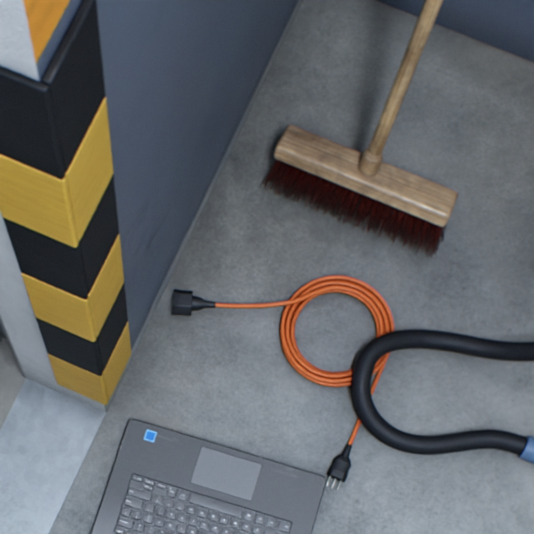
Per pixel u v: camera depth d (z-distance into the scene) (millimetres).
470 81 1970
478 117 1955
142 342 1869
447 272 1894
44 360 1697
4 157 1036
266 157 1940
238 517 1788
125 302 1554
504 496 1813
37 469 1823
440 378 1855
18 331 1607
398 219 1838
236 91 1750
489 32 1954
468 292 1887
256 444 1832
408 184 1807
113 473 1804
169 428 1838
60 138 969
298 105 1961
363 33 1990
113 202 1245
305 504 1792
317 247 1905
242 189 1927
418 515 1806
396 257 1900
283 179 1863
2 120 963
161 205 1561
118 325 1575
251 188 1928
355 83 1970
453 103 1961
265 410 1844
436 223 1806
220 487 1798
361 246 1905
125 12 1027
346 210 1887
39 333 1569
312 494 1796
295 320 1864
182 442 1814
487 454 1828
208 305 1863
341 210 1877
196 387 1853
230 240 1908
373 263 1898
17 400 1847
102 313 1438
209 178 1849
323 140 1830
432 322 1876
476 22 1945
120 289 1487
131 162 1290
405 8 1990
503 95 1964
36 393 1850
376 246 1905
